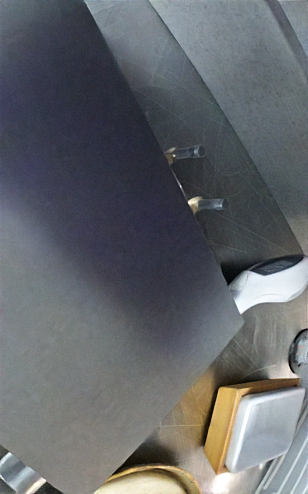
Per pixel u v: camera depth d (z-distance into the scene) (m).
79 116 0.215
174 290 0.272
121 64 0.294
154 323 0.264
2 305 0.198
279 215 0.442
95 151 0.223
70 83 0.209
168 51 0.321
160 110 0.323
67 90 0.208
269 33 0.266
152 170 0.250
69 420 0.230
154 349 0.266
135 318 0.254
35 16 0.190
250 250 0.414
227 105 0.356
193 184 0.354
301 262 0.405
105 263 0.235
